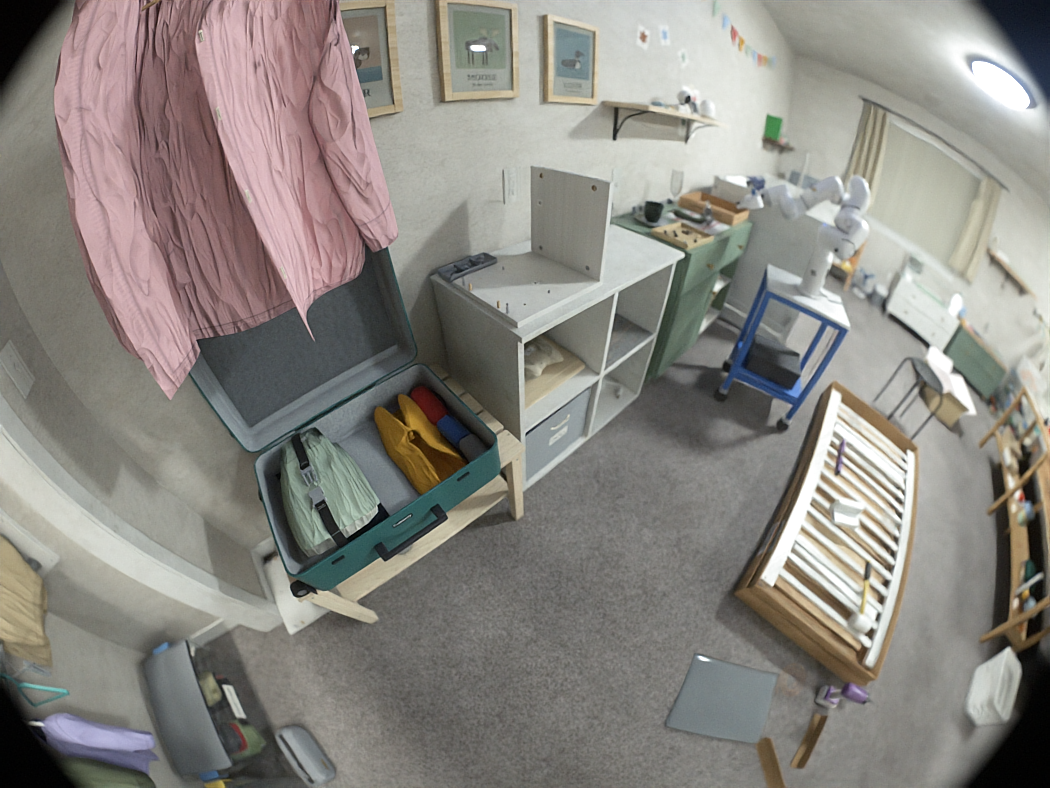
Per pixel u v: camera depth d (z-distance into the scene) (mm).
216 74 169
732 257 1506
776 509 1145
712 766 504
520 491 1063
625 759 587
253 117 259
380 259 804
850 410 1370
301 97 293
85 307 311
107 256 180
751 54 1303
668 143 1337
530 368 1092
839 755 333
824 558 877
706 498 1222
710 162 1701
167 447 606
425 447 861
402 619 937
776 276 1183
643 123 1155
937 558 725
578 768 580
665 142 1319
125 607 418
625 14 738
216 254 358
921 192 1517
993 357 1145
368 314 860
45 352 236
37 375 203
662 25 844
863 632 607
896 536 841
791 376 1283
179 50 132
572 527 1179
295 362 772
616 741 637
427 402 924
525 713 727
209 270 367
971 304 1419
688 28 916
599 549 1115
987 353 1217
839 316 992
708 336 1954
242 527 908
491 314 801
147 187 213
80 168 96
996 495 731
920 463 1139
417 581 1036
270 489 713
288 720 603
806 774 341
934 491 986
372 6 386
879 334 2072
